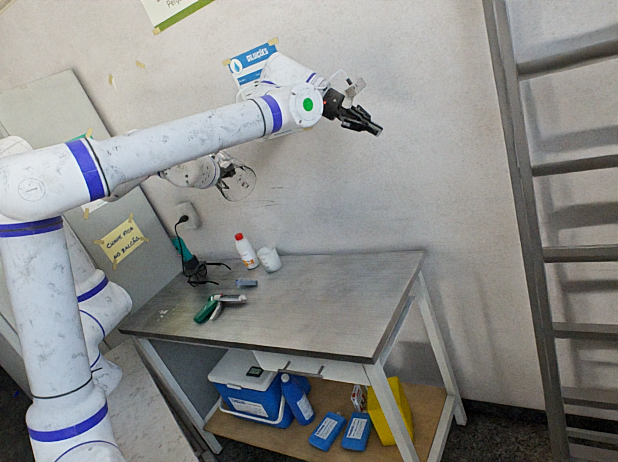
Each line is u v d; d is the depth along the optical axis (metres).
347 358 1.207
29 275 0.836
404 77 1.248
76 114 1.862
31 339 0.862
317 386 2.071
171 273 2.207
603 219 1.205
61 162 0.729
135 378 1.541
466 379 1.802
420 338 1.796
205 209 1.985
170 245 2.212
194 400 2.275
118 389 1.520
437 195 1.404
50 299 0.860
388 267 1.496
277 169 1.657
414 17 1.149
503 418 1.808
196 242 2.157
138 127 1.893
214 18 1.428
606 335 1.125
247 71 1.479
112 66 1.764
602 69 1.022
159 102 1.752
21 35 1.921
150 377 1.513
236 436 1.985
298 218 1.745
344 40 1.269
